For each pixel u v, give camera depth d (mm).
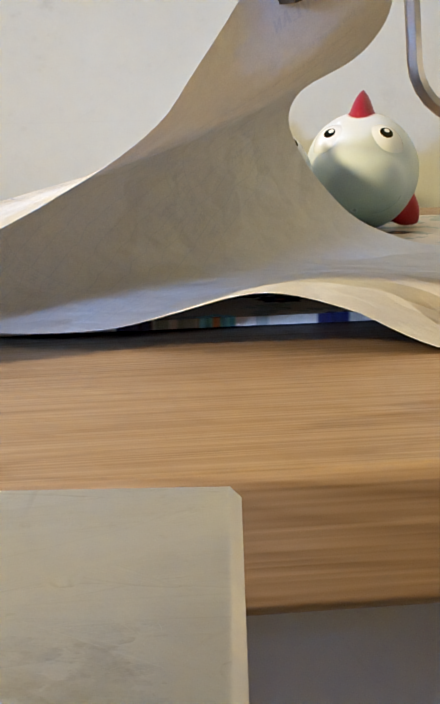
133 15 909
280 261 661
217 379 463
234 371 473
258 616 399
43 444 391
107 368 481
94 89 912
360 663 405
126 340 526
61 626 175
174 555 198
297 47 545
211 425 407
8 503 222
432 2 932
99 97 913
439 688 409
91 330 512
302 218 686
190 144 631
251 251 661
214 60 516
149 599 183
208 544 202
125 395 444
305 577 367
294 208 686
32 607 181
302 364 482
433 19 933
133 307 554
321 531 366
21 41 902
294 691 403
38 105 909
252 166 676
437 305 539
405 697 408
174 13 912
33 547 203
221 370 475
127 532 208
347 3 547
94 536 207
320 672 404
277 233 675
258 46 534
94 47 908
